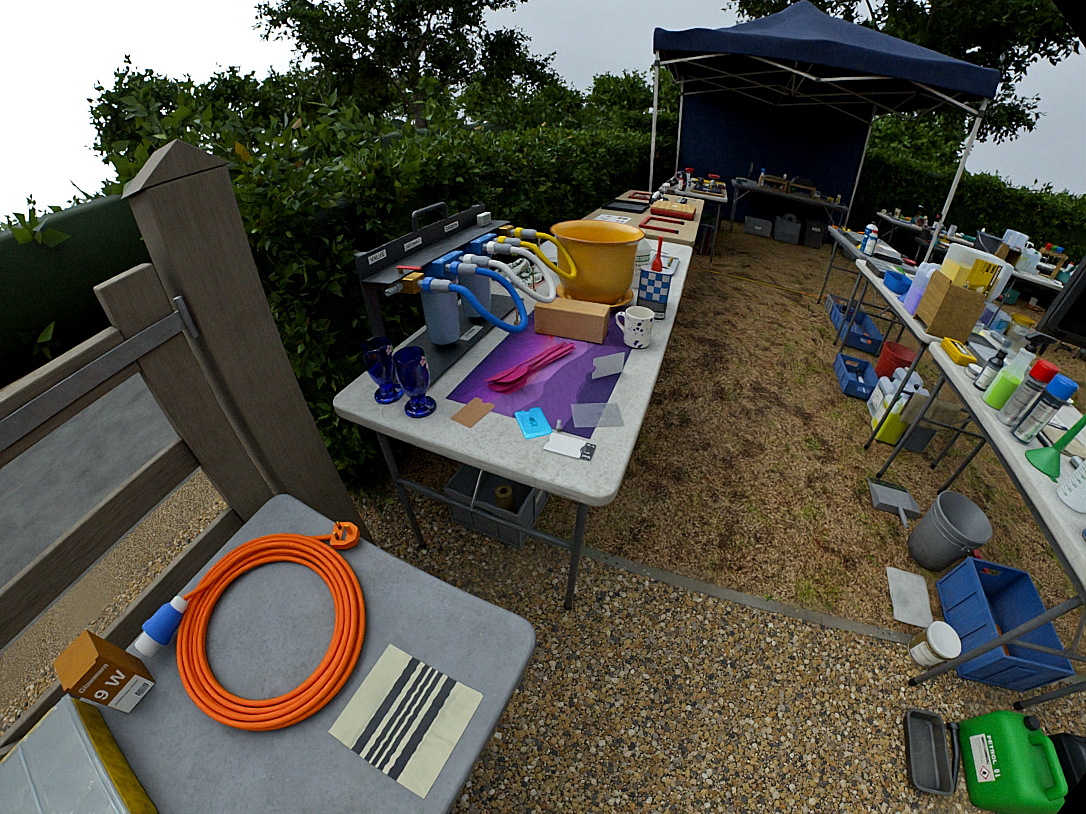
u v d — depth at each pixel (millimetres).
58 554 458
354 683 457
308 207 863
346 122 5707
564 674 1077
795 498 1522
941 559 1064
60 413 434
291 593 562
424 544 1443
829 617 1086
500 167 1619
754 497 1556
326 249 1095
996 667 703
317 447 1033
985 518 997
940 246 2790
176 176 504
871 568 1198
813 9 2511
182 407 656
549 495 1618
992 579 917
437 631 525
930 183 3944
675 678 1027
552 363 1057
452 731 411
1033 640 721
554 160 2149
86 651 333
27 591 406
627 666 1081
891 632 986
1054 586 920
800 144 4512
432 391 983
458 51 14265
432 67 14776
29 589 409
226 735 374
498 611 550
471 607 556
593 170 3012
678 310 2980
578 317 1102
